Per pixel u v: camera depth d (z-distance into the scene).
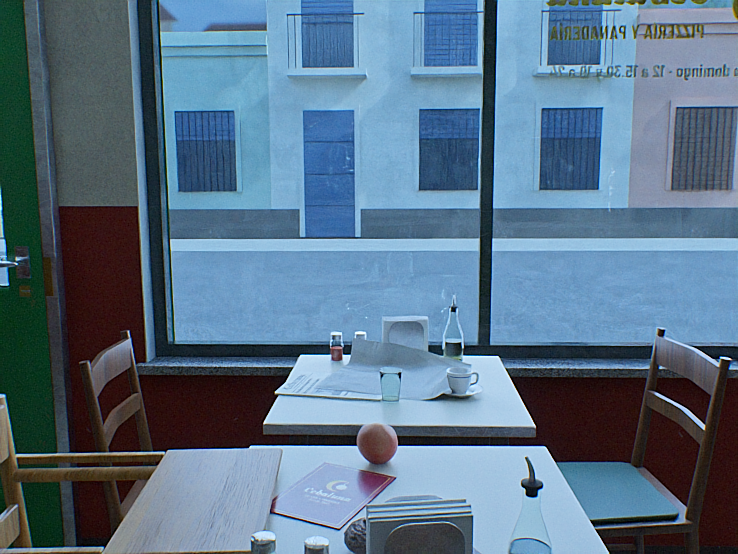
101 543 2.365
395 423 1.563
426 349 2.052
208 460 1.292
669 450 2.245
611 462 2.043
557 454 2.260
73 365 2.274
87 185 2.184
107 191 2.184
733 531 2.278
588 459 2.259
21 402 2.253
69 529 2.311
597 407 2.232
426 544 0.859
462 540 0.864
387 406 1.678
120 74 2.129
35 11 2.066
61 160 2.175
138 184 2.182
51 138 2.150
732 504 2.265
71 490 2.290
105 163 2.172
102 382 1.795
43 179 2.140
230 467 1.261
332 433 1.564
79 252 2.217
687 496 2.266
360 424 1.561
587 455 2.257
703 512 2.272
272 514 1.149
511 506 1.173
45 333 2.215
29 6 2.065
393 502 0.905
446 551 0.864
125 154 2.165
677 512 1.744
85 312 2.246
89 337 2.258
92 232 2.206
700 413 2.223
